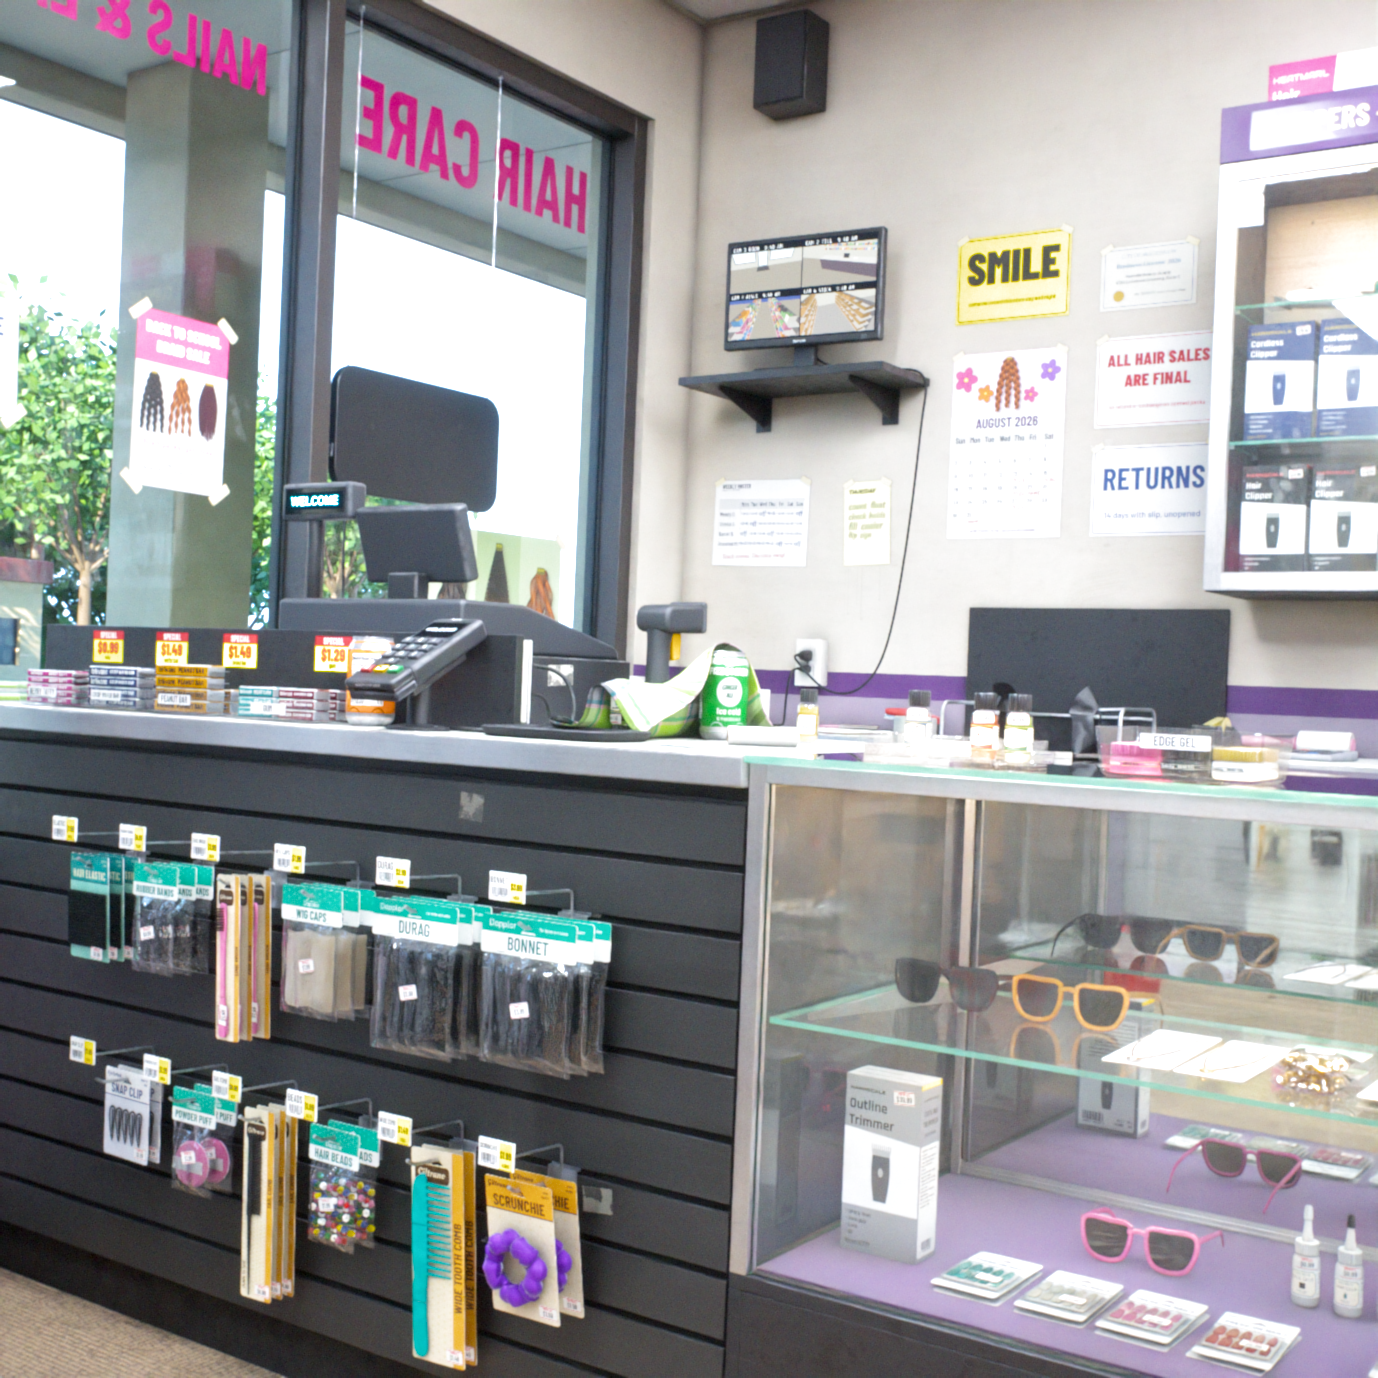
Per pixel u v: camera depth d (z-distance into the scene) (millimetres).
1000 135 3919
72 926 2448
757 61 4170
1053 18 3851
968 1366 1732
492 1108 2099
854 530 4114
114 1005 2536
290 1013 2306
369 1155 2173
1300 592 3271
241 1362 2424
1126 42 3752
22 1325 2526
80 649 2781
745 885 1896
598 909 2012
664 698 2221
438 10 3591
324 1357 2337
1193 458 3647
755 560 4273
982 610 3908
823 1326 1828
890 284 4073
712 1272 1924
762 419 4256
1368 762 3187
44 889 2639
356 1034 2234
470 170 3811
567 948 1932
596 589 4237
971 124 3961
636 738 2105
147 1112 2398
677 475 4364
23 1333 2496
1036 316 3858
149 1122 2428
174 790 2452
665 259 4286
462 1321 2061
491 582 3919
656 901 1965
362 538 2562
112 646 2733
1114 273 3755
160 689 2498
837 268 3997
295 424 3386
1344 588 3189
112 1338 2491
